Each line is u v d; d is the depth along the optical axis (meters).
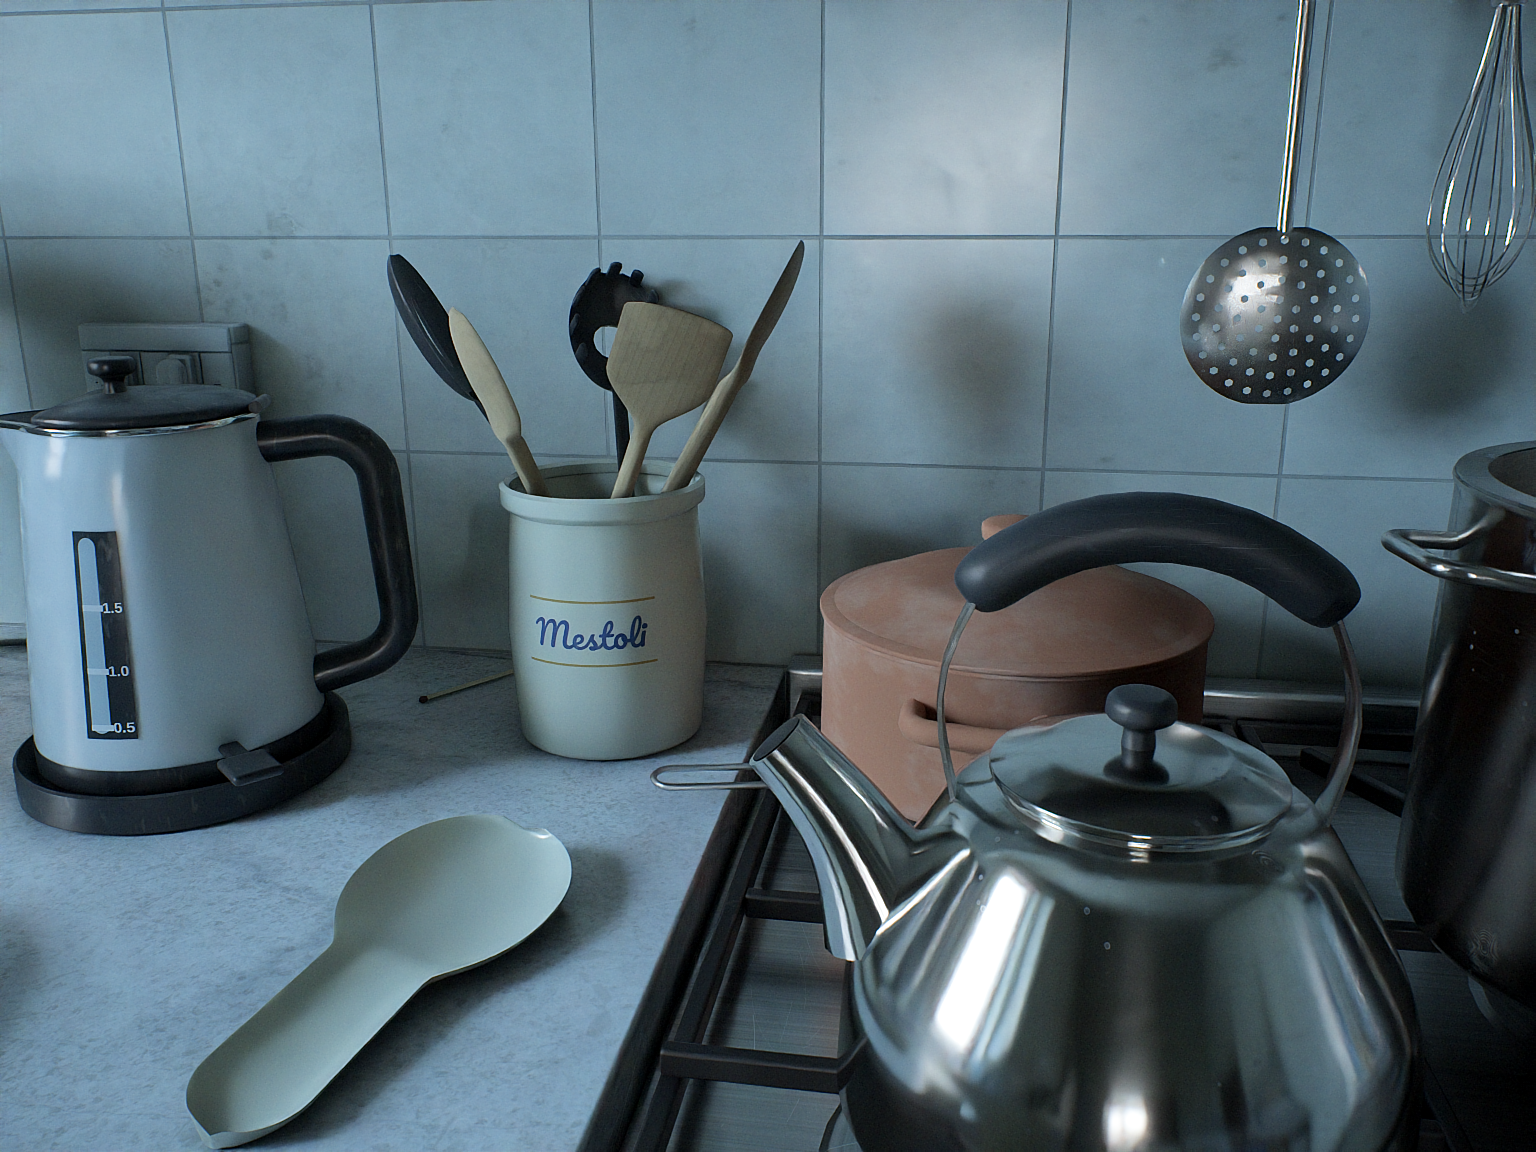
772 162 0.811
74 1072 0.483
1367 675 0.837
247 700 0.686
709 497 0.879
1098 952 0.367
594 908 0.594
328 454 0.710
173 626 0.658
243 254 0.887
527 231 0.849
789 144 0.806
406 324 0.730
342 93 0.844
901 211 0.806
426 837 0.617
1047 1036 0.367
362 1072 0.482
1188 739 0.426
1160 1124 0.353
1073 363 0.814
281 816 0.685
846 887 0.432
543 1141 0.446
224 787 0.672
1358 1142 0.363
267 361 0.906
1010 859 0.391
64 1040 0.501
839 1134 0.489
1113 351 0.808
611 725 0.740
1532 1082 0.521
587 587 0.716
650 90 0.811
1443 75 0.735
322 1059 0.479
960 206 0.799
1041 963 0.373
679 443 0.872
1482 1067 0.530
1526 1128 0.495
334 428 0.702
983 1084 0.373
